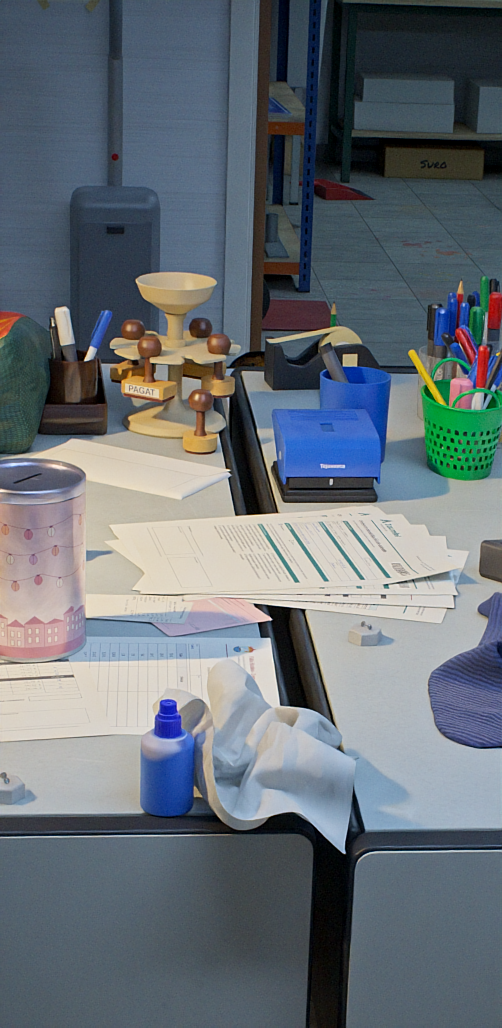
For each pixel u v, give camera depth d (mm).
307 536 2084
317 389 2646
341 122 9129
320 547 2054
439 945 1495
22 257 4678
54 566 1724
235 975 1521
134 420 2435
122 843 1470
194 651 1791
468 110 9163
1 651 1748
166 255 4711
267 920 1506
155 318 4567
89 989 1513
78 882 1478
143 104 4578
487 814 1517
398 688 1733
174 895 1490
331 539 2079
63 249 4681
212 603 1900
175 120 4598
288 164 8911
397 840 1472
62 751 1588
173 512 2150
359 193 8516
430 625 1874
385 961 1495
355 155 9365
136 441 2391
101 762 1573
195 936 1505
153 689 1708
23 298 4714
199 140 4620
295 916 1508
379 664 1781
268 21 4687
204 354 2393
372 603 1915
